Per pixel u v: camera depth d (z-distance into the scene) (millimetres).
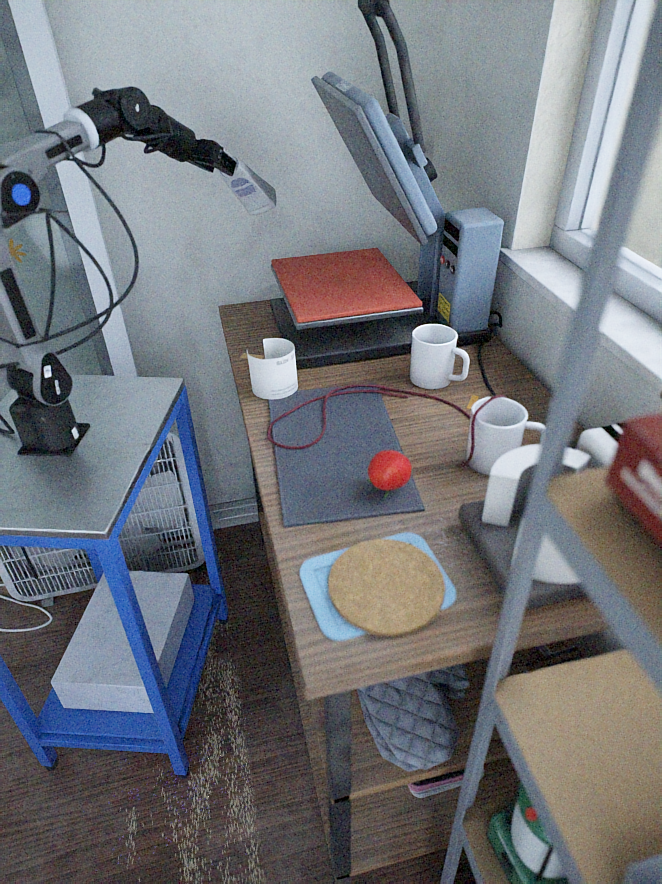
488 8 1203
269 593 1767
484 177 1315
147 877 1238
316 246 1619
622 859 567
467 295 1219
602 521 479
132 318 1617
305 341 1263
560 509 490
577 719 666
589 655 1212
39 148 873
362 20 1351
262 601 1746
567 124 1129
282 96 1398
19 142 878
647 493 446
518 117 1156
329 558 841
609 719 666
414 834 1160
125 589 986
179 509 1710
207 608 1549
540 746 644
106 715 1339
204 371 1758
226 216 1521
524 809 748
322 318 1163
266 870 1242
